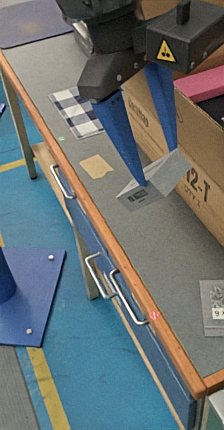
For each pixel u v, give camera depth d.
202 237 0.796
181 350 0.653
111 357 1.570
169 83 0.525
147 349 0.955
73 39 1.373
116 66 0.449
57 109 1.113
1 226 2.047
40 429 1.423
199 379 0.622
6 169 2.326
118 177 0.923
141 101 0.880
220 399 0.601
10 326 1.667
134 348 1.587
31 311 1.705
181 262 0.762
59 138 1.030
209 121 0.585
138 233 0.814
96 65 0.453
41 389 1.511
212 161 0.668
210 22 0.394
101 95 0.447
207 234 0.800
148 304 0.710
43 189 2.199
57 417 1.444
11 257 1.895
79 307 1.720
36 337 1.627
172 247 0.786
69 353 1.593
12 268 1.854
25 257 1.889
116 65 0.449
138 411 1.438
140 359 1.557
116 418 1.429
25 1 1.605
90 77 0.453
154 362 0.935
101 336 1.629
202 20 0.397
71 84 1.192
